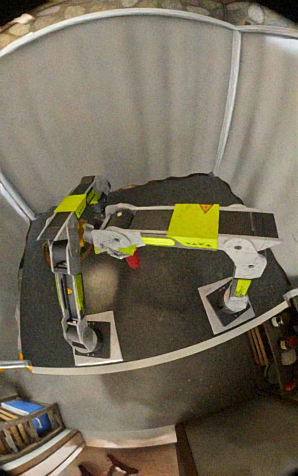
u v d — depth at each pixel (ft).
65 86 1.202
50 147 1.906
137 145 2.352
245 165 2.282
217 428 1.965
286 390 1.773
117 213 0.957
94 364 1.561
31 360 1.509
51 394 3.045
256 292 1.899
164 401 3.110
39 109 1.319
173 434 2.452
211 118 2.146
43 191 2.617
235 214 0.722
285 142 1.290
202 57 1.137
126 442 2.293
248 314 1.736
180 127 2.241
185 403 3.029
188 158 2.838
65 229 1.059
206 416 2.702
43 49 0.538
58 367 1.506
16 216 2.355
